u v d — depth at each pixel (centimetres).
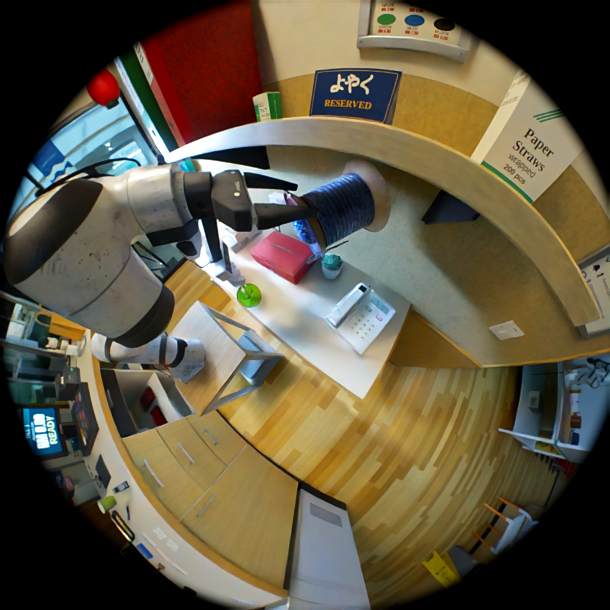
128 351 18.3
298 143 7.3
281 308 48.9
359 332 42.4
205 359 50.2
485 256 20.0
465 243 22.1
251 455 75.2
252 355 57.7
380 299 45.2
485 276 22.6
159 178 6.6
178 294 152.8
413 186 21.5
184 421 61.7
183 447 45.6
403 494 64.5
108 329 6.1
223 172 13.0
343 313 42.2
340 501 67.1
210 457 52.4
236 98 12.9
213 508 25.1
